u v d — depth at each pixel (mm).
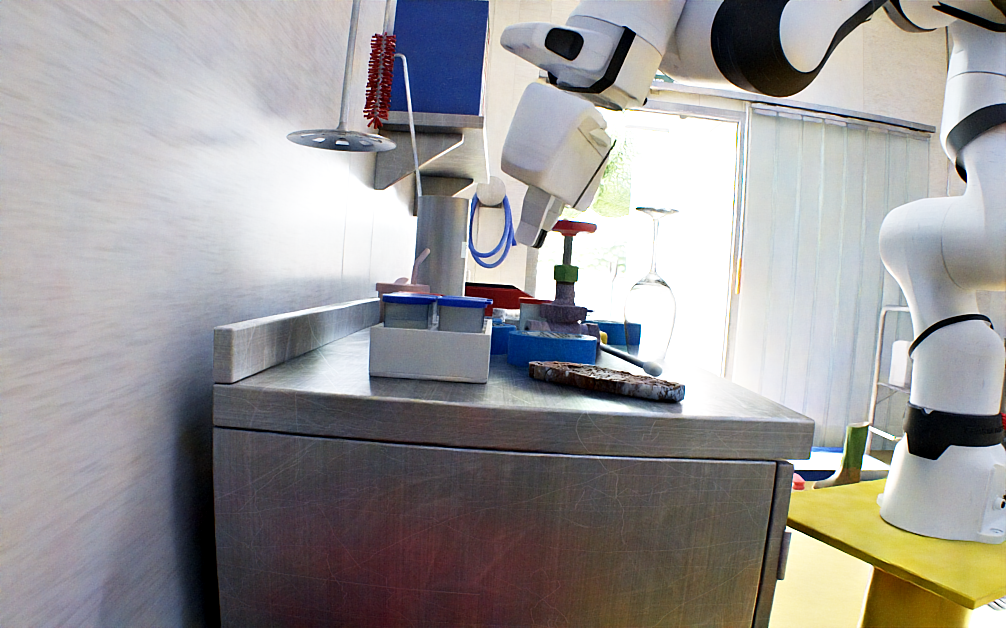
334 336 988
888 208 4445
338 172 1238
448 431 598
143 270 543
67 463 433
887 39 4363
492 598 610
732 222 4430
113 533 499
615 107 588
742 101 4346
